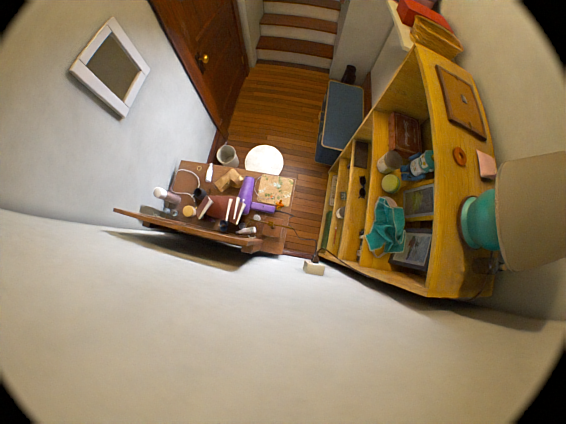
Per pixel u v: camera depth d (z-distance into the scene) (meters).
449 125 0.395
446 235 0.356
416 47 0.442
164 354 0.125
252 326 0.224
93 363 0.076
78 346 0.082
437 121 0.397
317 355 0.175
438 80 0.418
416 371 0.134
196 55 1.028
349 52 1.606
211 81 1.344
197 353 0.142
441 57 0.436
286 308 0.316
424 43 0.499
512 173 0.187
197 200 1.121
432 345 0.188
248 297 0.338
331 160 1.777
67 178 0.464
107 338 0.111
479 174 0.374
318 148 1.709
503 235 0.199
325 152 1.648
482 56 0.349
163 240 0.798
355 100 1.611
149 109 0.809
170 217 1.111
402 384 0.117
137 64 0.602
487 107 0.407
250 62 2.022
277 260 1.048
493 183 0.369
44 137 0.330
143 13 0.493
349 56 1.657
